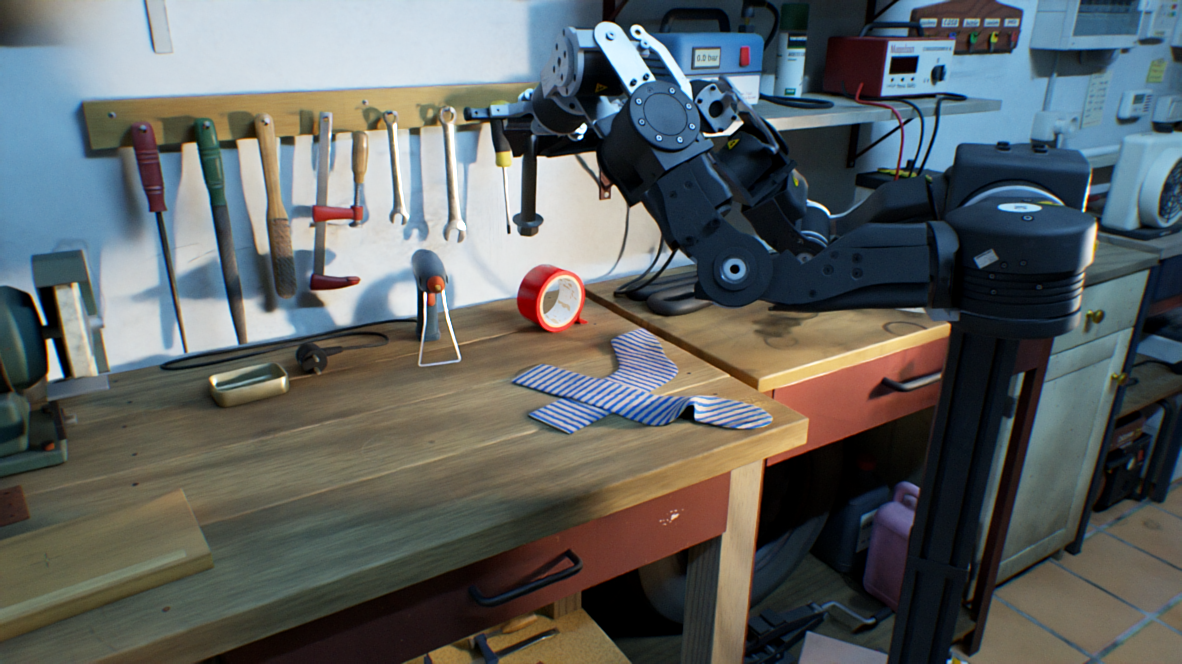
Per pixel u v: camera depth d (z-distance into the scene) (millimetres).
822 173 1782
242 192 1163
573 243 1493
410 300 1357
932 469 857
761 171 938
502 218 1399
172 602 696
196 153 1116
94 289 1103
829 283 634
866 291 635
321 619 774
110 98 1043
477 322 1321
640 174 670
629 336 1242
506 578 883
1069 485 2003
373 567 745
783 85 1505
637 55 666
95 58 1021
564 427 986
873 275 629
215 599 700
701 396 1043
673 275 1482
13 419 868
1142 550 2202
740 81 1330
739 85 1331
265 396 1056
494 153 1352
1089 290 1723
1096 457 2023
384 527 798
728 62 1302
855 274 634
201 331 1195
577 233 1491
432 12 1224
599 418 1011
